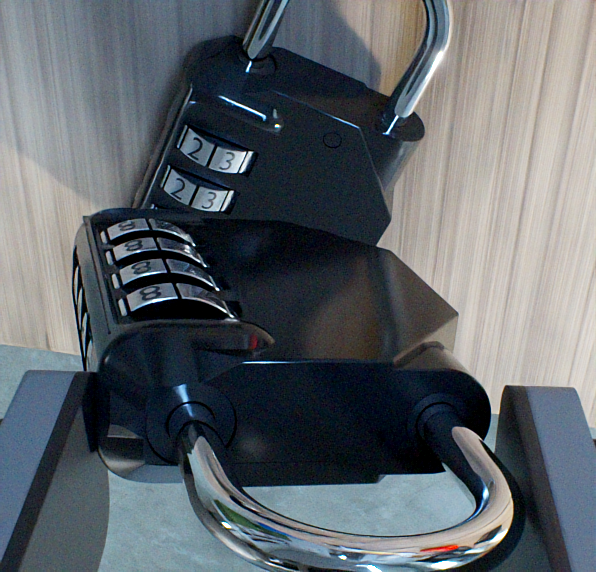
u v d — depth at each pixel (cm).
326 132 18.3
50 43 20.0
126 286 12.6
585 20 17.9
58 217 22.5
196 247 14.5
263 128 18.2
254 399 11.1
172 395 10.9
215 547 154.6
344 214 19.4
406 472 11.7
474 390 11.6
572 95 18.8
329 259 14.5
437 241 21.2
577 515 9.4
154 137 20.8
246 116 18.1
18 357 137.5
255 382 11.0
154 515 152.5
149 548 157.5
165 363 10.9
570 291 21.4
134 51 19.8
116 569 162.1
